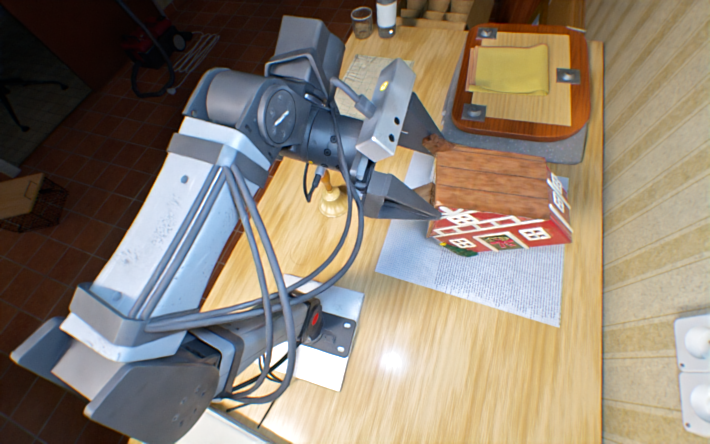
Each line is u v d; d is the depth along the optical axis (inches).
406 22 46.44
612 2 36.58
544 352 21.07
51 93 98.60
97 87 93.76
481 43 33.22
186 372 8.71
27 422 52.39
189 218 7.22
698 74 19.80
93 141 84.66
